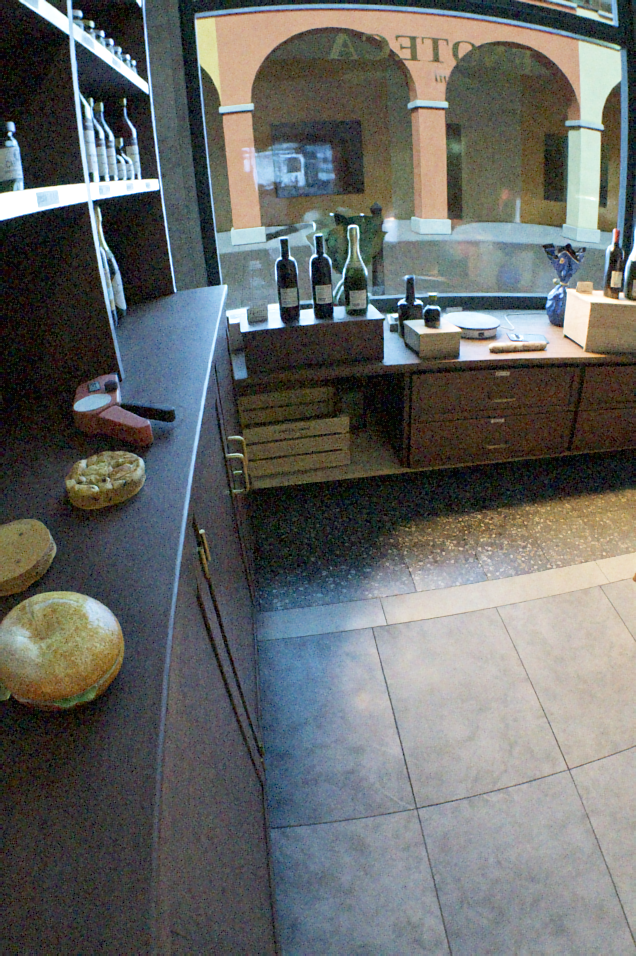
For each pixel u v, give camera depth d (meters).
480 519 1.941
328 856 0.976
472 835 0.982
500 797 1.053
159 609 0.445
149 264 1.453
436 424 1.976
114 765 0.317
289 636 1.543
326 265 1.696
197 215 1.999
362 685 1.379
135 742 0.333
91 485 0.580
